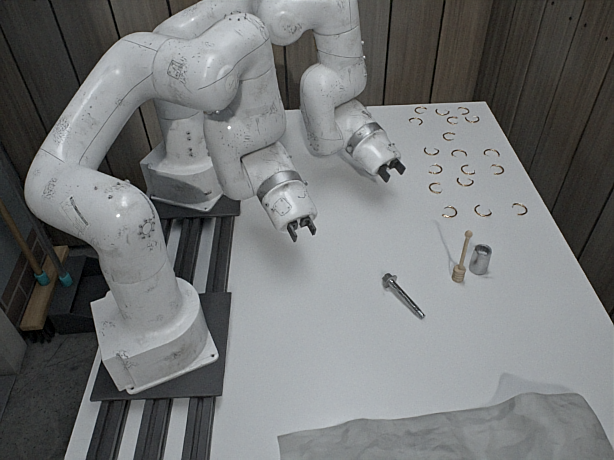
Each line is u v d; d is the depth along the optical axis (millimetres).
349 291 843
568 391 700
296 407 697
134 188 560
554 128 1195
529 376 719
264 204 801
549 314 795
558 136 1181
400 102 1653
